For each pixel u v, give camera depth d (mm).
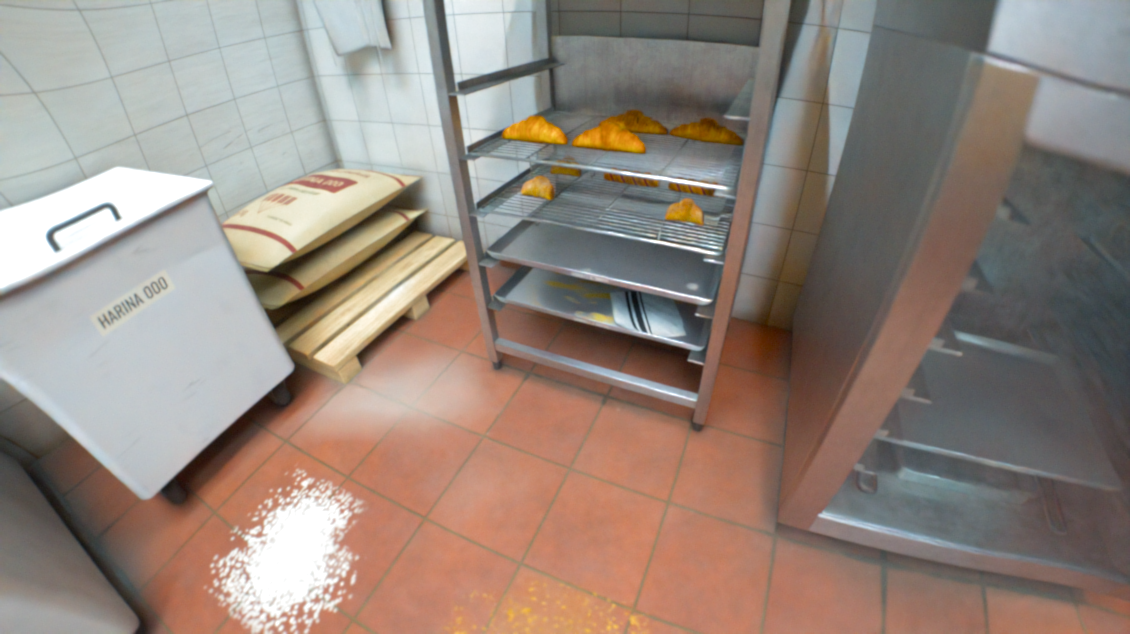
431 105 1190
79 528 630
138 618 529
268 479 781
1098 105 231
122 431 562
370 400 963
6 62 602
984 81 263
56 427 767
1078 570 473
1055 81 238
